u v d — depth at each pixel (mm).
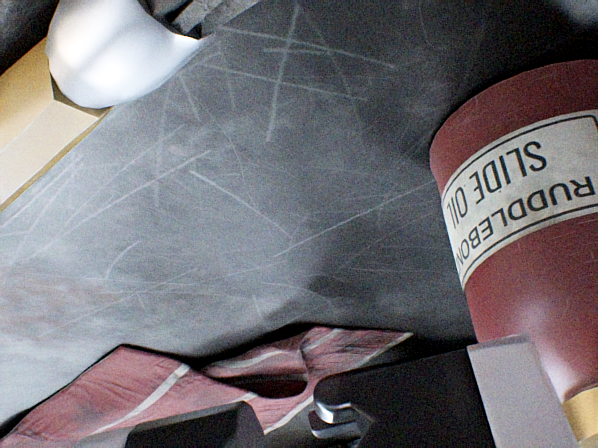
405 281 406
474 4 246
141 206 319
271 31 245
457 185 281
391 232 361
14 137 232
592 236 242
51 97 219
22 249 336
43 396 479
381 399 61
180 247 350
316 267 382
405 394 61
